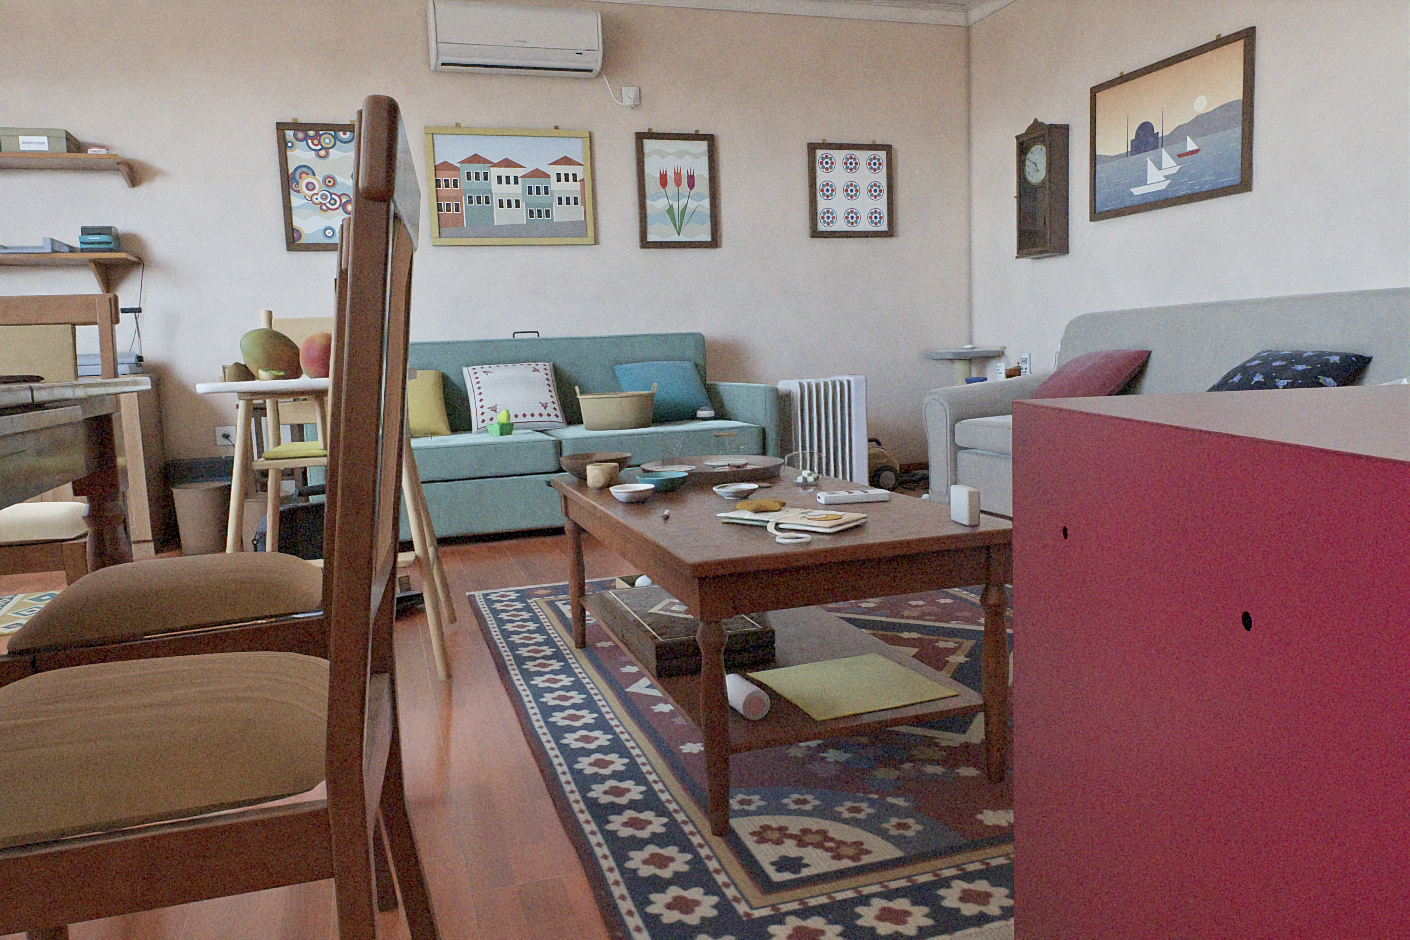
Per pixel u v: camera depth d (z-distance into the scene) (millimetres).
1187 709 464
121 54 4443
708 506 2029
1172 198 4332
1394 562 322
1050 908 662
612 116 5128
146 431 4285
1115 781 549
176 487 4319
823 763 1857
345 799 779
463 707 2253
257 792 784
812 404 4649
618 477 2394
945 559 1665
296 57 4657
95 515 1669
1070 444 594
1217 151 4102
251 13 4583
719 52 5266
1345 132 3587
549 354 4904
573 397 4965
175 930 1402
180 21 4500
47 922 734
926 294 5774
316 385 2152
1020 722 709
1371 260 3530
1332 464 351
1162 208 4427
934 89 5664
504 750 1997
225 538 4309
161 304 4586
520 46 4766
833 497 1989
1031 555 672
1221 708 433
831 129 5498
